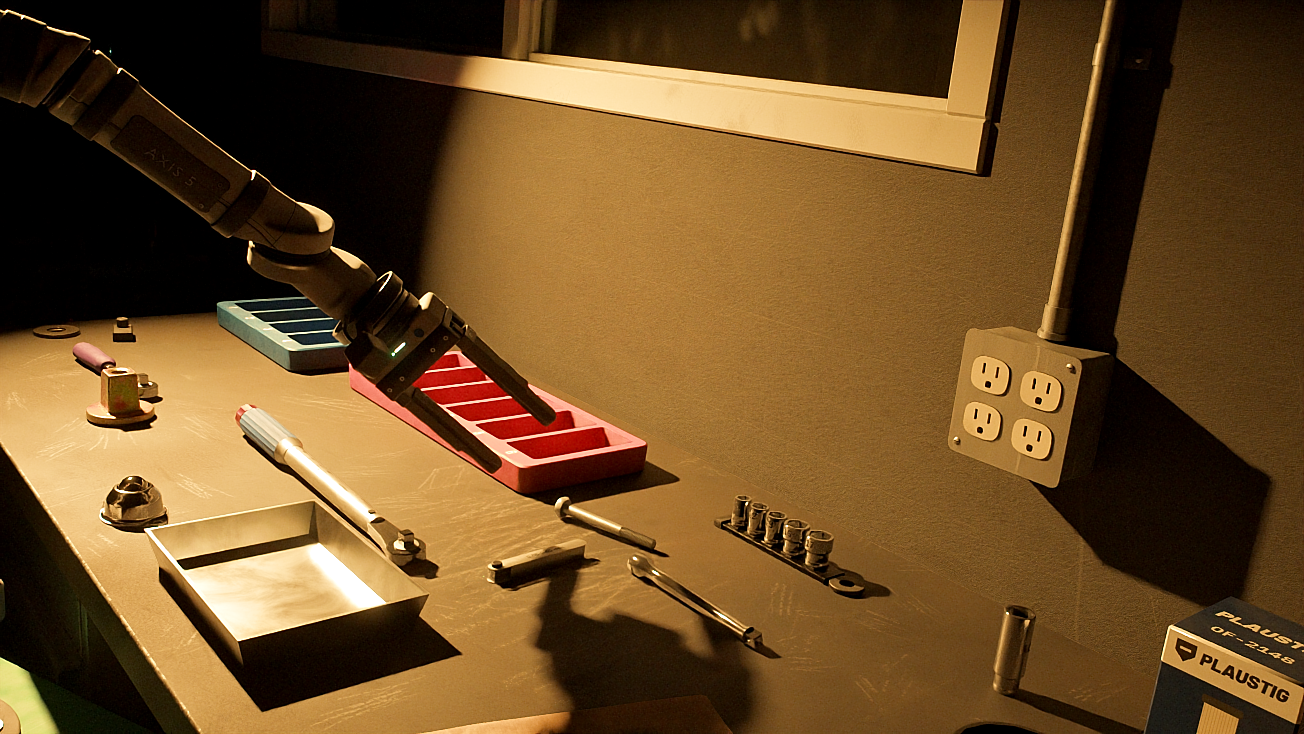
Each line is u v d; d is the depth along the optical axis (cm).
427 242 173.2
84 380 132.1
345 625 80.2
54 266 209.6
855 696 81.2
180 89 252.2
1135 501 89.7
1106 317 90.1
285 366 142.9
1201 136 83.0
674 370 131.4
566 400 142.0
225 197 85.3
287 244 87.0
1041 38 92.0
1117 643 92.1
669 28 370.9
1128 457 89.8
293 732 71.0
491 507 107.7
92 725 100.7
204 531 92.1
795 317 115.9
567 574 95.6
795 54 409.2
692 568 99.0
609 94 134.6
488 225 159.3
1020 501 97.8
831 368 112.9
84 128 80.7
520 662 81.4
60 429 116.6
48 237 229.0
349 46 185.5
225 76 230.6
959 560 103.3
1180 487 86.8
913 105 107.6
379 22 304.2
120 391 119.5
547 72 143.8
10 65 77.0
